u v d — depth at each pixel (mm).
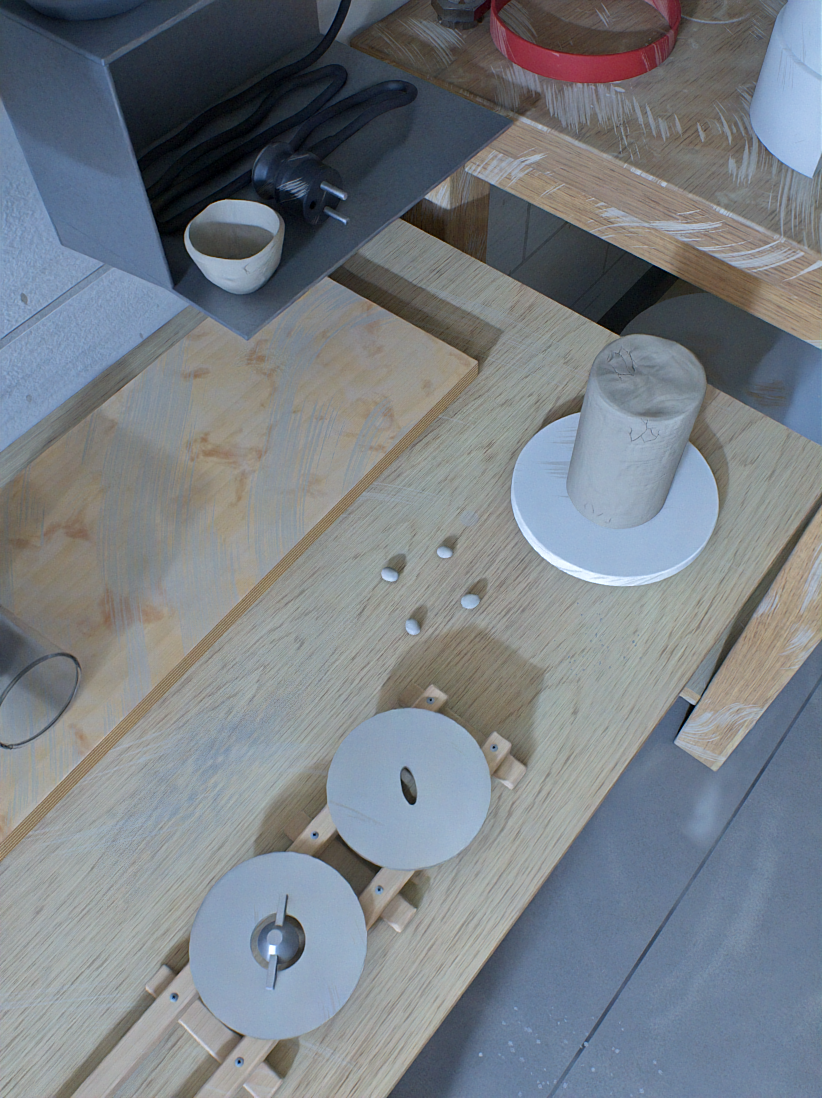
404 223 833
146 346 760
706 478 669
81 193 569
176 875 542
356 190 627
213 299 575
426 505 675
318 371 719
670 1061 1119
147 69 621
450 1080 1112
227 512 652
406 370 718
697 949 1184
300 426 691
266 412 698
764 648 1022
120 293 718
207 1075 488
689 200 655
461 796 538
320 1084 486
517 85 721
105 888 539
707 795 1288
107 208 560
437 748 554
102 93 474
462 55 744
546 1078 1112
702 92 714
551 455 682
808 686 1369
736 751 1320
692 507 656
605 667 607
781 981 1163
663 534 645
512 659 611
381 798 538
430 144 652
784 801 1281
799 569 895
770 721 1342
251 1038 478
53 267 654
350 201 621
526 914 1210
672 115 699
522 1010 1151
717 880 1228
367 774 546
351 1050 494
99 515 653
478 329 764
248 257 587
